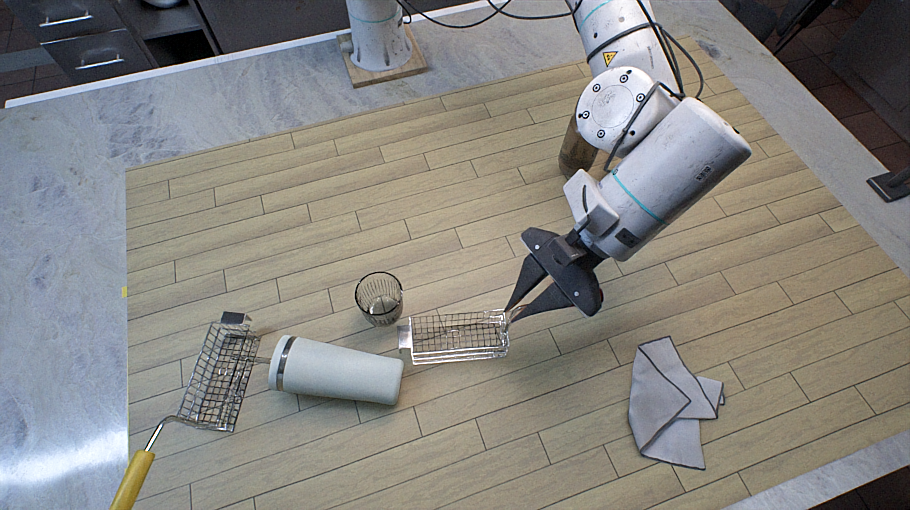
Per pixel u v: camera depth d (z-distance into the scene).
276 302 0.869
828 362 0.816
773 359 0.819
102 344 0.832
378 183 1.002
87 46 1.748
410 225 0.951
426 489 0.721
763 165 1.026
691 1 1.308
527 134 1.069
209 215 0.962
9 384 0.798
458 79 1.157
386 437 0.757
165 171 1.017
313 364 0.720
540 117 1.094
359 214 0.963
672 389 0.783
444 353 0.823
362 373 0.726
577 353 0.823
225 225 0.950
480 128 1.077
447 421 0.768
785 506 0.711
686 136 0.512
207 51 2.223
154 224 0.951
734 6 1.607
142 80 1.154
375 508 0.708
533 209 0.970
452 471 0.733
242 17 1.829
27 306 0.867
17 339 0.836
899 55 2.058
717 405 0.777
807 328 0.846
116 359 0.819
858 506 1.455
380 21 1.048
